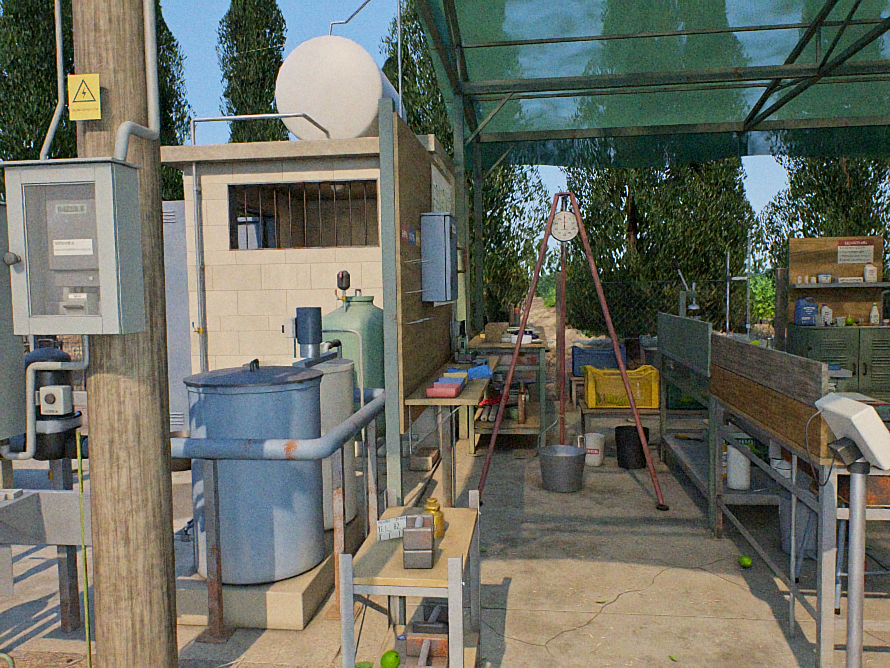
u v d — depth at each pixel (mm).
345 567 1831
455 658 1811
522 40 5961
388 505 2425
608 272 10422
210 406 2735
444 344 3583
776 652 2489
